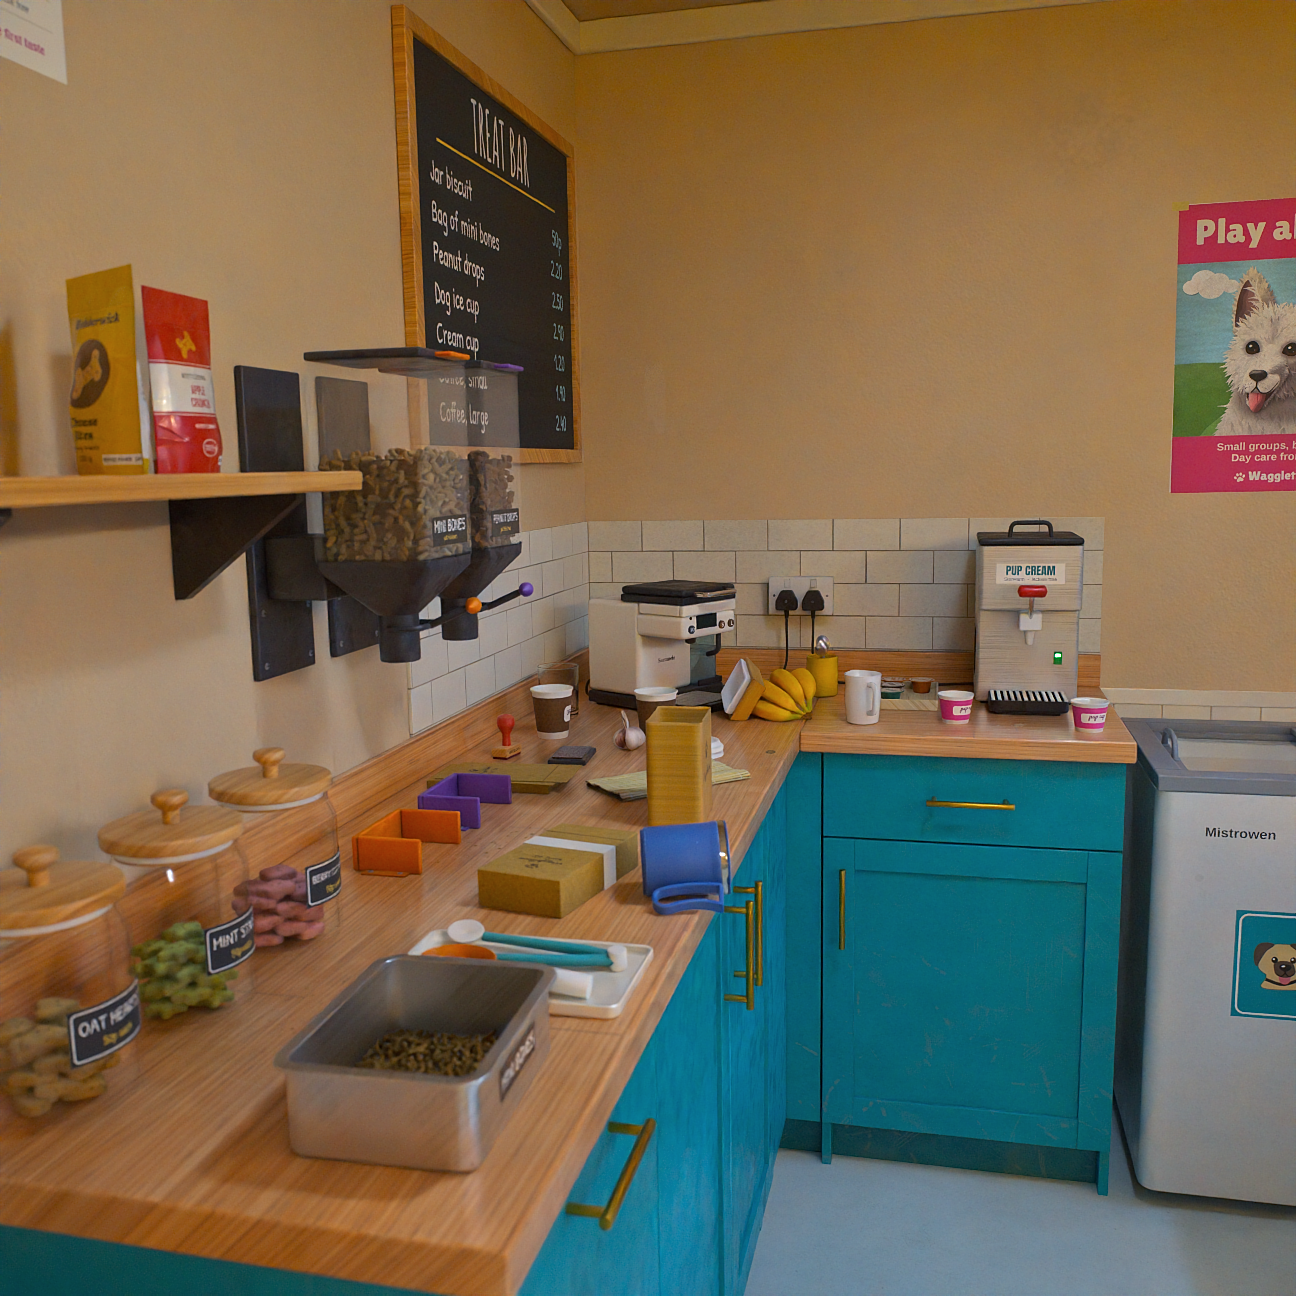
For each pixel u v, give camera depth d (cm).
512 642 245.4
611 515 294.1
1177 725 260.7
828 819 235.3
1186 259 256.0
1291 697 262.9
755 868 203.1
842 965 238.9
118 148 128.0
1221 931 219.4
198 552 137.1
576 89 281.5
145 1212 85.5
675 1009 143.5
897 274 270.5
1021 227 263.0
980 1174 243.1
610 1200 99.9
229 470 149.0
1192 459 261.3
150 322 118.8
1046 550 241.8
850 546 280.9
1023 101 259.3
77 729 123.5
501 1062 92.4
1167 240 256.5
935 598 278.0
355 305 179.8
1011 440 269.8
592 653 260.1
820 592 280.2
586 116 281.9
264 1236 83.4
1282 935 217.0
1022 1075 234.2
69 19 120.4
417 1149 87.9
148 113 132.6
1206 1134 225.3
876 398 275.4
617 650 255.1
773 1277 213.5
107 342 107.9
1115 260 259.5
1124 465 264.9
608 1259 112.8
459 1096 86.7
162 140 135.1
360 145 180.4
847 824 234.6
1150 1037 226.1
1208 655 266.3
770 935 216.4
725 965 171.6
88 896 94.5
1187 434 260.9
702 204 278.5
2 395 112.9
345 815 176.0
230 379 148.8
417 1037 106.9
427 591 152.3
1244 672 265.1
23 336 115.3
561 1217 98.4
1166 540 265.0
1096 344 262.8
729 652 290.2
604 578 296.1
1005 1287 209.5
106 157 126.2
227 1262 85.9
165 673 137.4
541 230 256.2
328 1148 89.5
